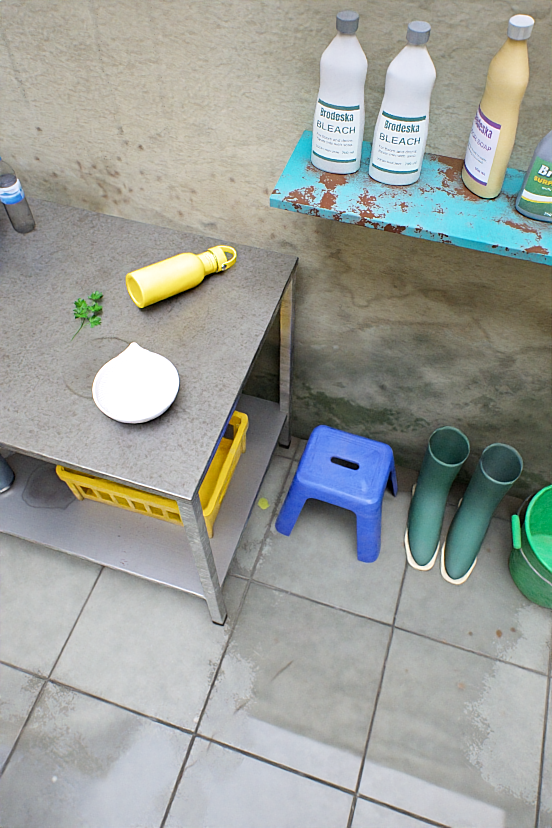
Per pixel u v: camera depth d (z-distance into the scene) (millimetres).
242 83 1098
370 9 940
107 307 1272
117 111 1226
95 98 1218
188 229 1418
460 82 983
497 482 1538
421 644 1641
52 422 1119
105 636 1655
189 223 1403
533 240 965
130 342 1221
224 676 1600
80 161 1358
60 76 1203
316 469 1633
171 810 1441
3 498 1657
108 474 1061
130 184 1365
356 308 1451
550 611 1687
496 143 938
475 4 892
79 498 1639
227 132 1186
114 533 1601
